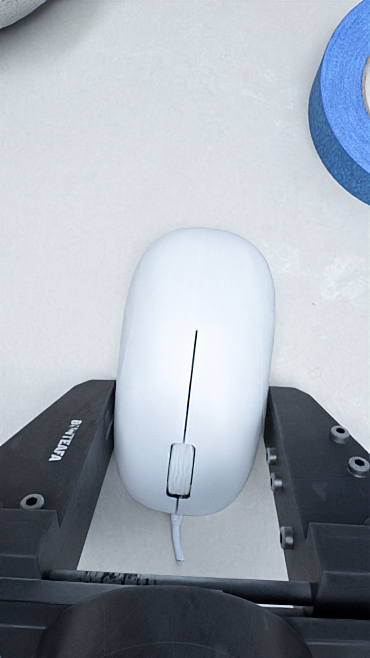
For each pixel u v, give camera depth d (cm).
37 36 20.5
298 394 16.3
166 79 20.0
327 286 18.8
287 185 19.3
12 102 20.1
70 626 7.5
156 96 20.0
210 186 19.4
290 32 20.1
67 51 20.3
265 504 17.9
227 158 19.5
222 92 19.9
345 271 18.8
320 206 19.2
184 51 20.1
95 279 19.1
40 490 11.7
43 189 19.6
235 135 19.6
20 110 20.1
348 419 18.2
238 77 19.9
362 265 18.9
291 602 9.7
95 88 20.1
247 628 7.2
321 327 18.6
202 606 7.3
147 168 19.6
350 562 9.1
